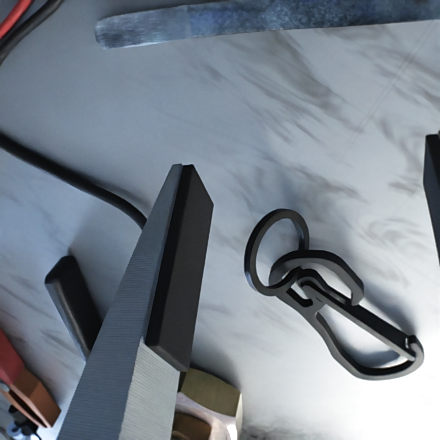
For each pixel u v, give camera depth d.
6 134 0.148
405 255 0.141
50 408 0.231
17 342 0.216
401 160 0.124
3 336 0.210
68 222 0.163
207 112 0.129
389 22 0.096
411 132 0.119
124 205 0.147
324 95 0.119
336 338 0.166
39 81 0.134
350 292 0.153
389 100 0.116
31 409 0.230
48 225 0.166
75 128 0.141
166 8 0.111
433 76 0.110
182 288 0.063
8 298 0.197
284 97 0.122
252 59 0.118
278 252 0.151
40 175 0.154
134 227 0.158
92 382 0.052
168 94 0.129
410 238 0.137
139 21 0.115
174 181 0.070
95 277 0.176
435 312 0.150
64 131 0.142
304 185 0.135
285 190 0.138
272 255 0.152
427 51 0.107
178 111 0.131
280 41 0.114
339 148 0.127
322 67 0.115
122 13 0.118
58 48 0.127
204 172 0.140
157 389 0.057
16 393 0.216
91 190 0.148
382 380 0.167
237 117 0.128
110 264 0.170
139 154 0.141
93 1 0.117
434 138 0.060
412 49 0.107
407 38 0.106
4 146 0.146
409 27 0.104
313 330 0.166
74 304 0.167
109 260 0.169
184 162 0.140
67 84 0.133
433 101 0.113
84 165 0.148
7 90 0.138
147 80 0.128
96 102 0.135
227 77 0.122
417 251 0.139
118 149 0.142
